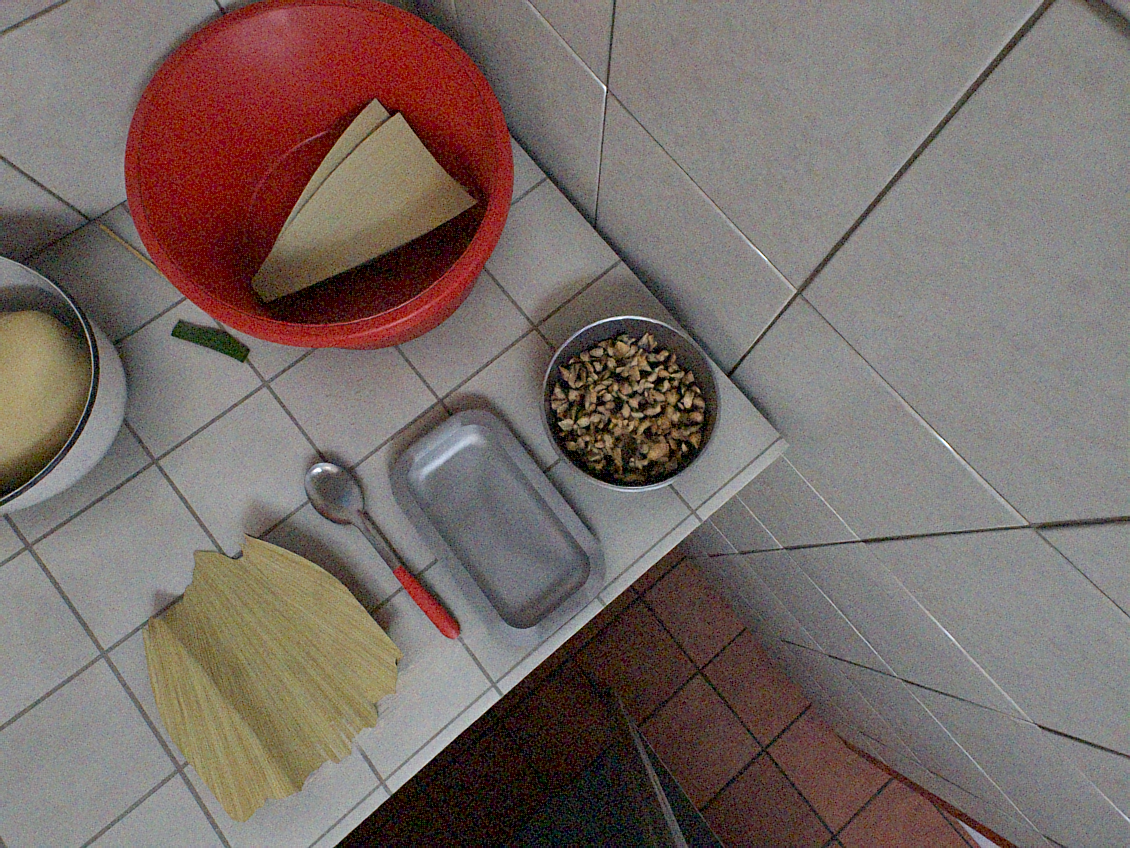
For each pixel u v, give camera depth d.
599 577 0.480
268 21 0.486
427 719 0.476
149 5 0.466
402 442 0.519
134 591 0.495
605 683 1.317
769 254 0.399
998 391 0.321
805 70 0.290
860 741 1.150
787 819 1.267
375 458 0.516
